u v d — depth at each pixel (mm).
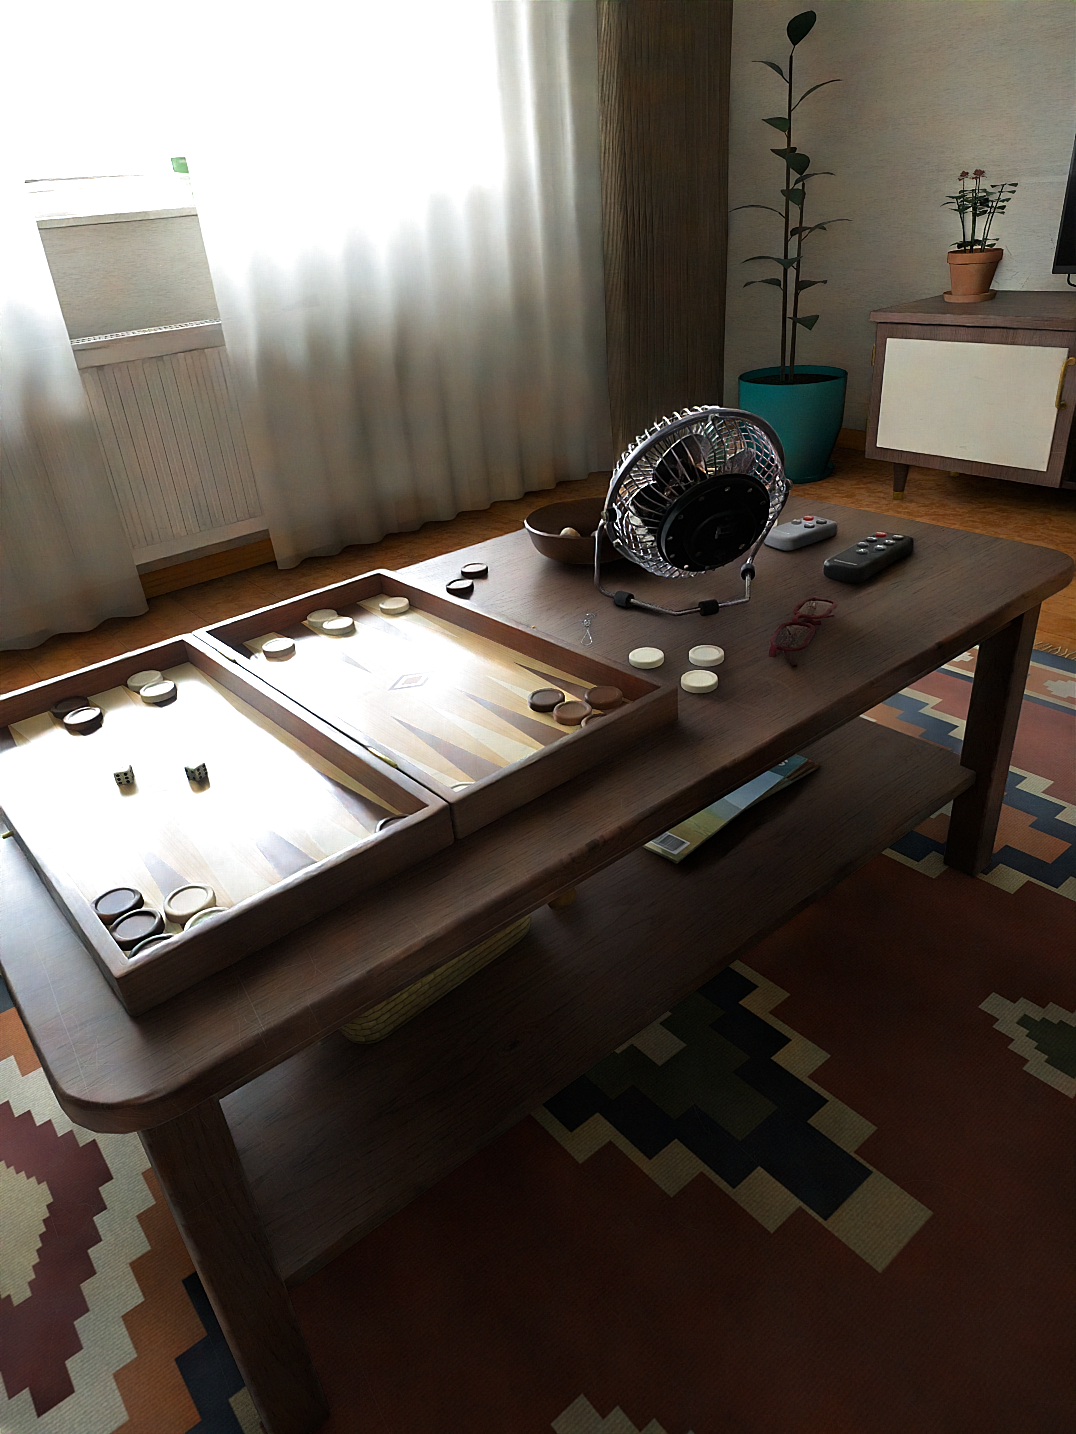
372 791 728
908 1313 779
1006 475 2328
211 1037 532
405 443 2564
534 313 2683
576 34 2498
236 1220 608
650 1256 838
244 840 685
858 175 2832
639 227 2669
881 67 2670
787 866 1046
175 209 2165
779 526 1161
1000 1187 868
